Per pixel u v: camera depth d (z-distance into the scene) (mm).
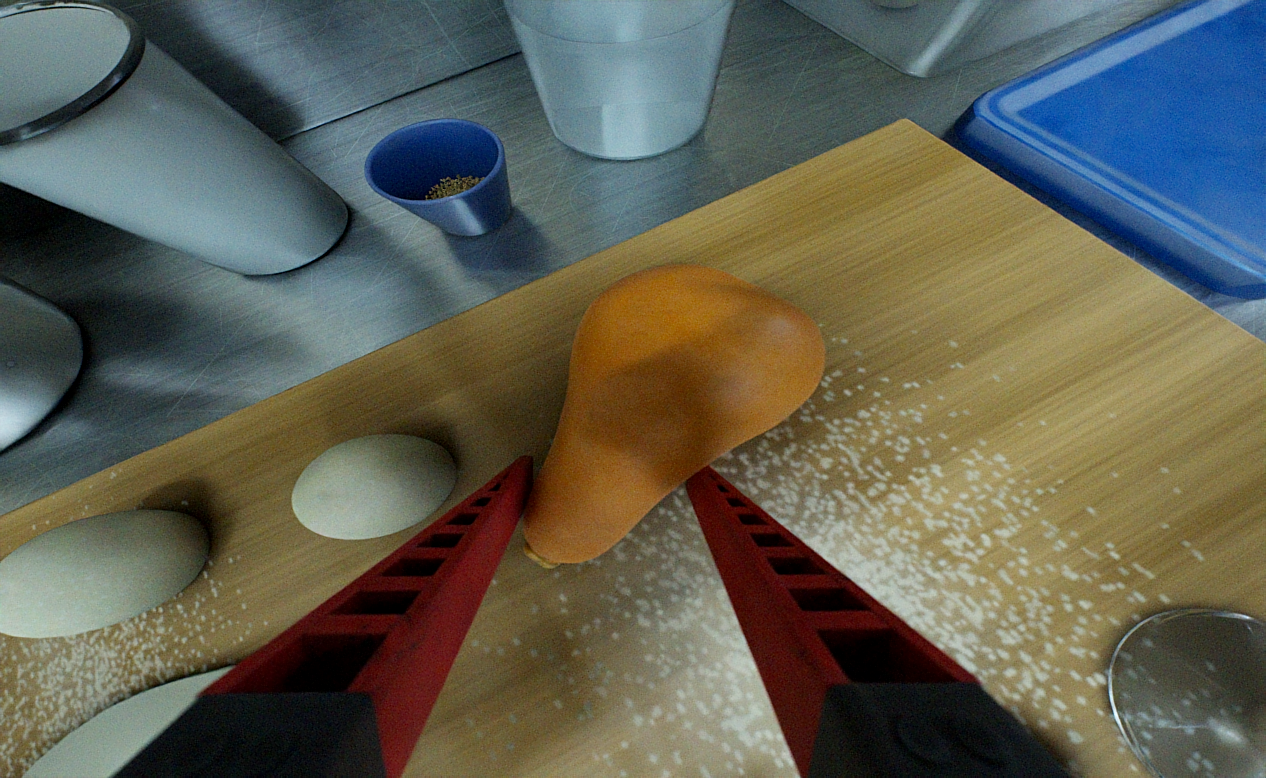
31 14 131
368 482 104
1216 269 162
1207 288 168
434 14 209
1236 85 190
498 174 165
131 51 117
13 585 99
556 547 97
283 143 232
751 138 211
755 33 239
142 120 123
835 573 63
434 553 66
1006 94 192
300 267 201
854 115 212
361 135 230
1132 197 169
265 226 170
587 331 88
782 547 70
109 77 114
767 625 59
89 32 138
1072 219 183
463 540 70
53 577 101
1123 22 223
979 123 191
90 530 111
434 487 115
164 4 165
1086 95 194
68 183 126
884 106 213
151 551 114
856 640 52
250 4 176
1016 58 219
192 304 197
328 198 193
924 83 217
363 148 227
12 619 97
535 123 225
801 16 242
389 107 237
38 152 115
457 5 210
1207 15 207
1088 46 200
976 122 192
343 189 217
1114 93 193
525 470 111
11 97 143
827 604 60
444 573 61
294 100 217
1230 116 185
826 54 229
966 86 214
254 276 201
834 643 52
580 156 214
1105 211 177
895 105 213
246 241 171
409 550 67
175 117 130
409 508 109
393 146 176
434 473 116
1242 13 206
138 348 190
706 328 74
